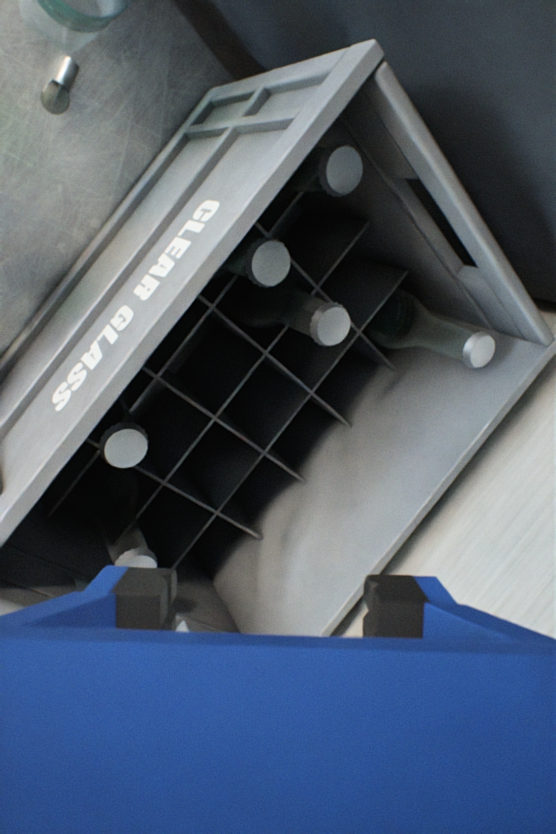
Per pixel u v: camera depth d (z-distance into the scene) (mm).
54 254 517
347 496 537
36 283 519
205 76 518
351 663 61
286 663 61
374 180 424
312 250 540
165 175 493
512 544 473
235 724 50
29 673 58
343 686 57
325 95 311
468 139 421
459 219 388
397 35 381
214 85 524
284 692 56
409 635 102
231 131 404
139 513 506
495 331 520
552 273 497
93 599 98
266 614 529
